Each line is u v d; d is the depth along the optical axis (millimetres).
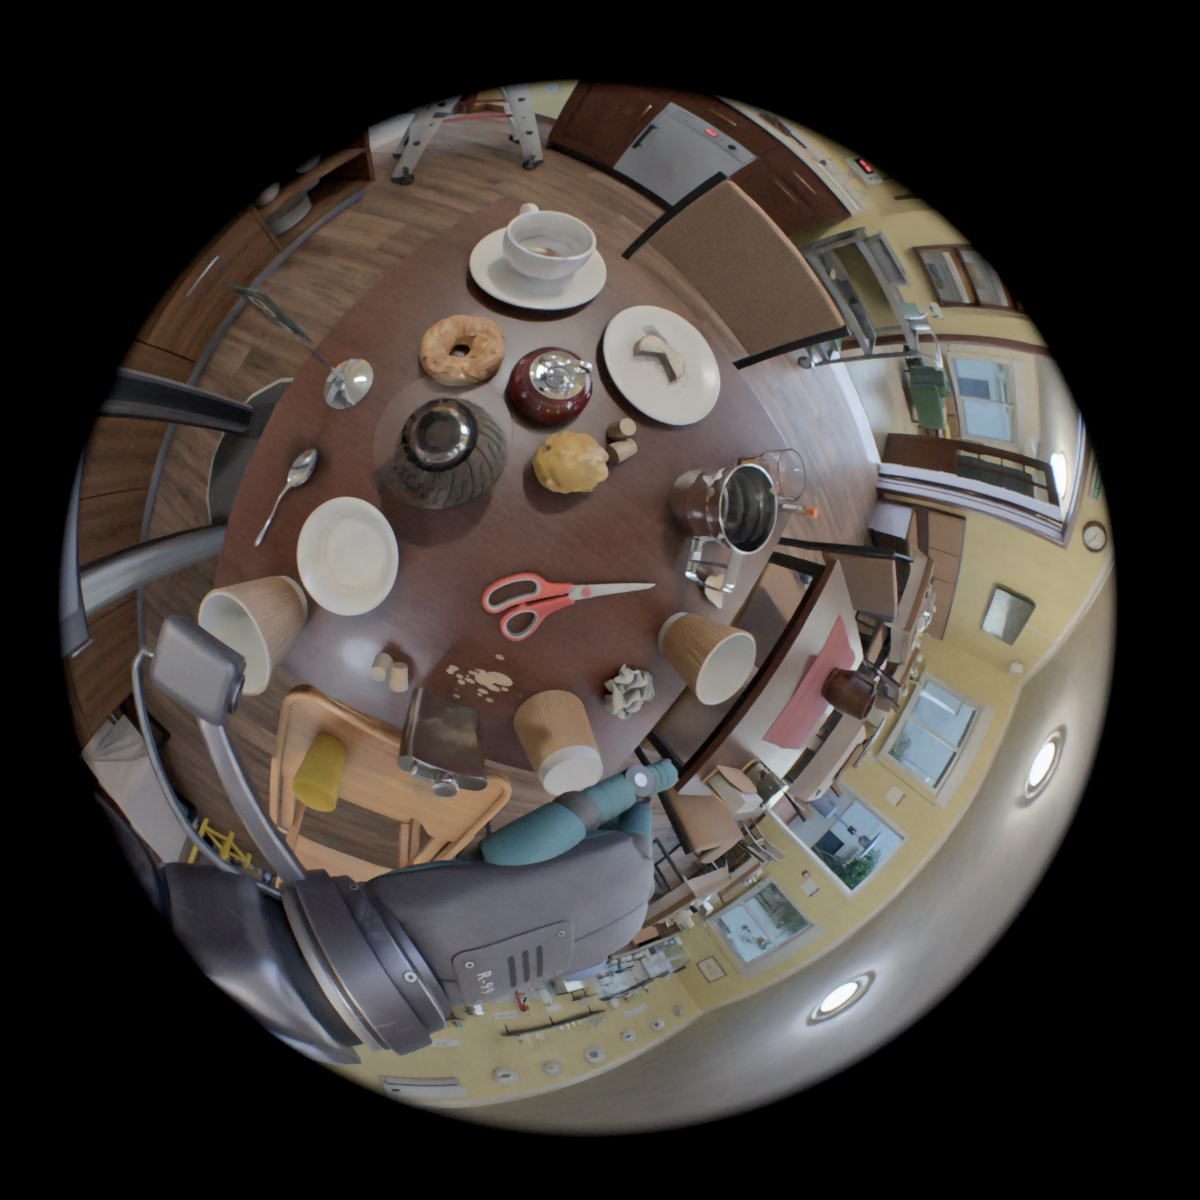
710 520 301
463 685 345
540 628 357
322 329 462
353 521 231
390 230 325
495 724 380
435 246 139
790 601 995
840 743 1553
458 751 276
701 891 1720
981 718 1345
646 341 251
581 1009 1466
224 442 330
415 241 412
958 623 1841
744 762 706
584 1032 1056
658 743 772
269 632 159
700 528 326
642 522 356
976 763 1160
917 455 1448
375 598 236
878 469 1831
